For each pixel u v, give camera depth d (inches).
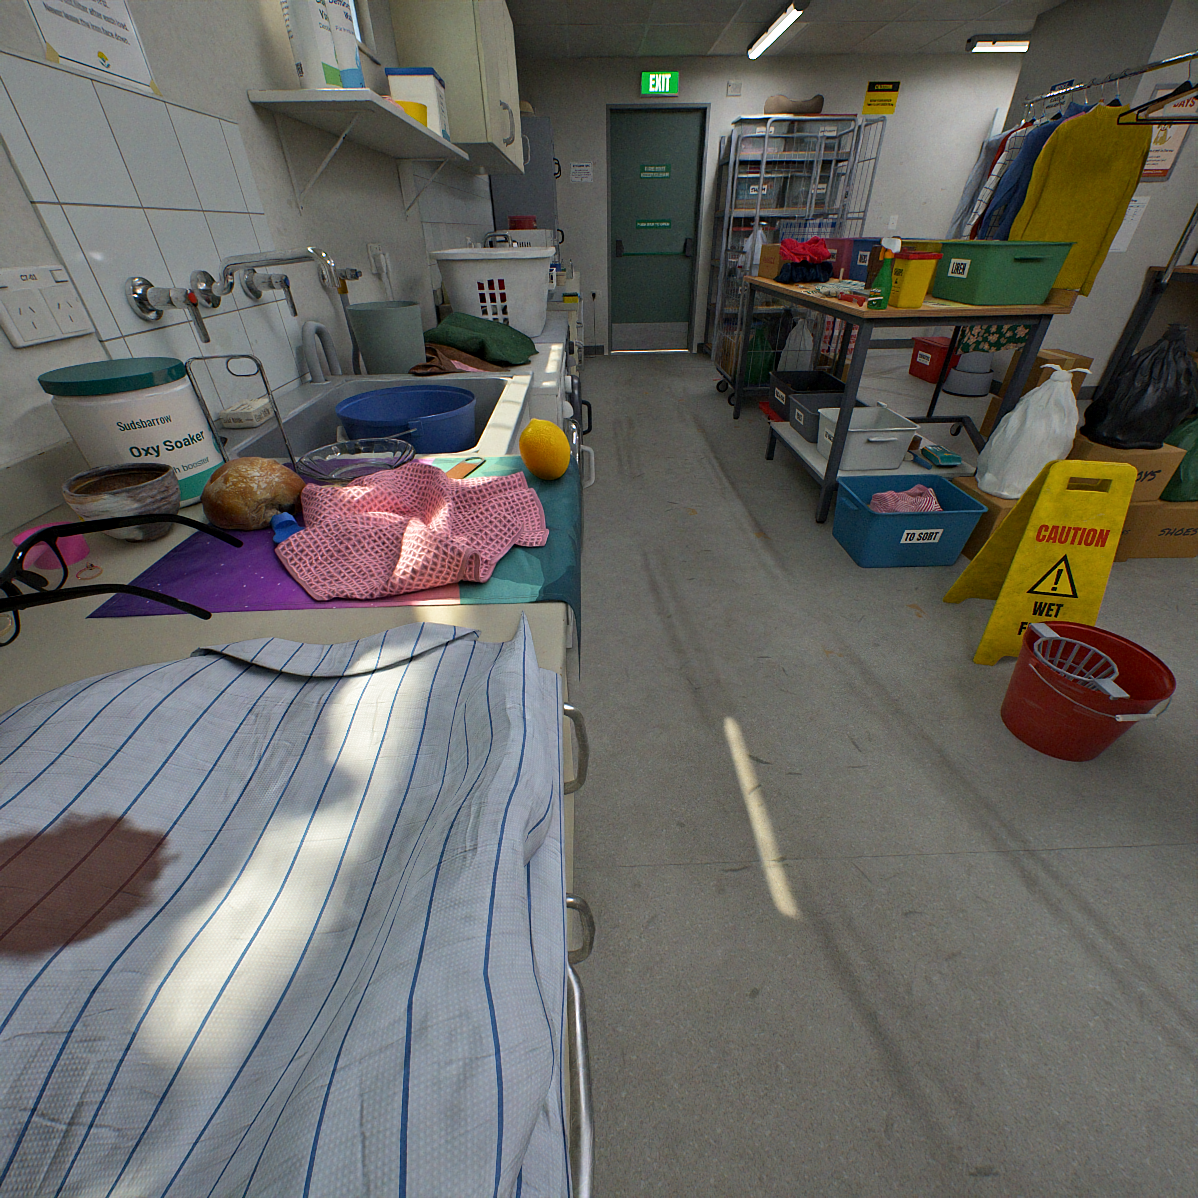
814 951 40.71
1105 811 50.00
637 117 194.89
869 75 187.50
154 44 32.33
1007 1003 37.82
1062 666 59.22
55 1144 6.32
